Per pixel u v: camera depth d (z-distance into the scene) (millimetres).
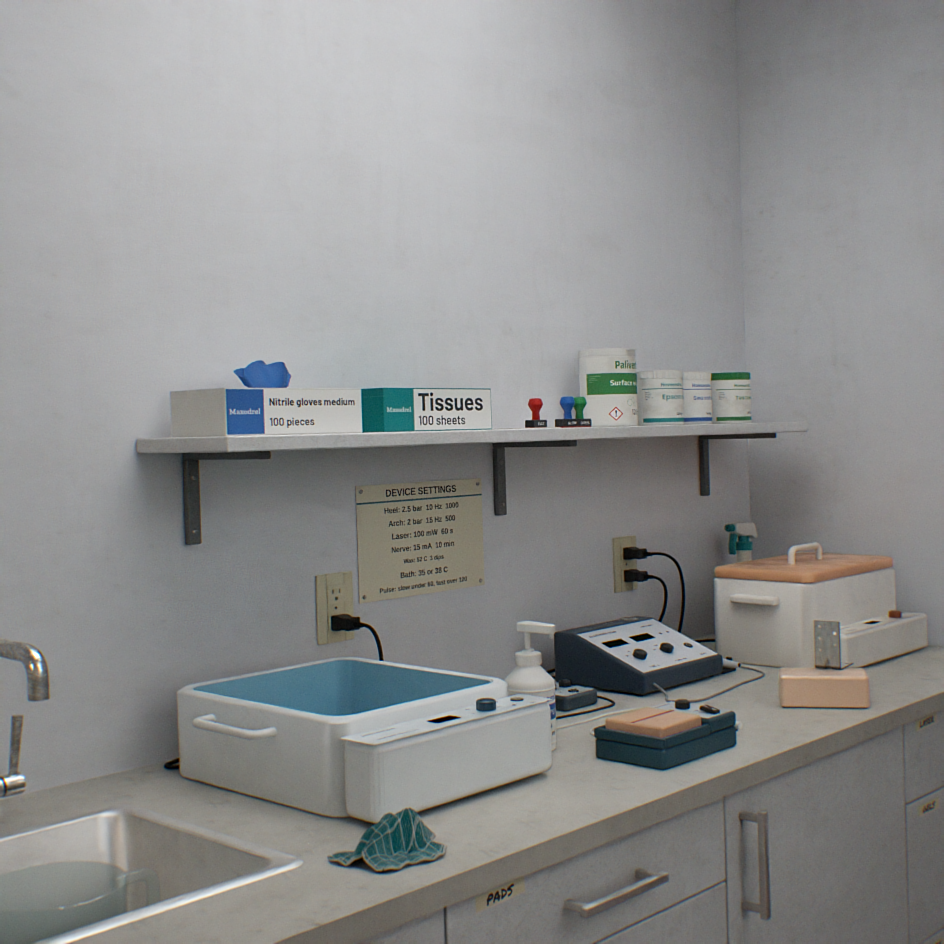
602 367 2298
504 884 1374
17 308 1632
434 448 2156
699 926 1632
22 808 1565
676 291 2662
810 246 2735
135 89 1759
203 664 1823
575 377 2424
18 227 1635
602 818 1467
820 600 2313
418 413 1925
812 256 2732
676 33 2676
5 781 1485
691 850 1621
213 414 1690
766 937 1744
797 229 2754
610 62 2515
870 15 2631
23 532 1633
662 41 2640
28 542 1638
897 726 1984
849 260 2677
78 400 1691
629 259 2549
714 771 1654
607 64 2508
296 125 1957
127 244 1746
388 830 1344
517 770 1601
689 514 2684
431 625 2145
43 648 1650
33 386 1646
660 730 1674
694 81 2720
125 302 1743
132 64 1756
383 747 1445
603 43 2500
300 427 1761
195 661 1814
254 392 1707
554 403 2379
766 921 1745
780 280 2784
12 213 1629
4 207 1622
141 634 1753
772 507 2813
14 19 1635
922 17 2558
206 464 1832
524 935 1395
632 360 2318
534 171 2349
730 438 2658
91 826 1517
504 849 1367
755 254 2823
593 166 2472
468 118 2227
